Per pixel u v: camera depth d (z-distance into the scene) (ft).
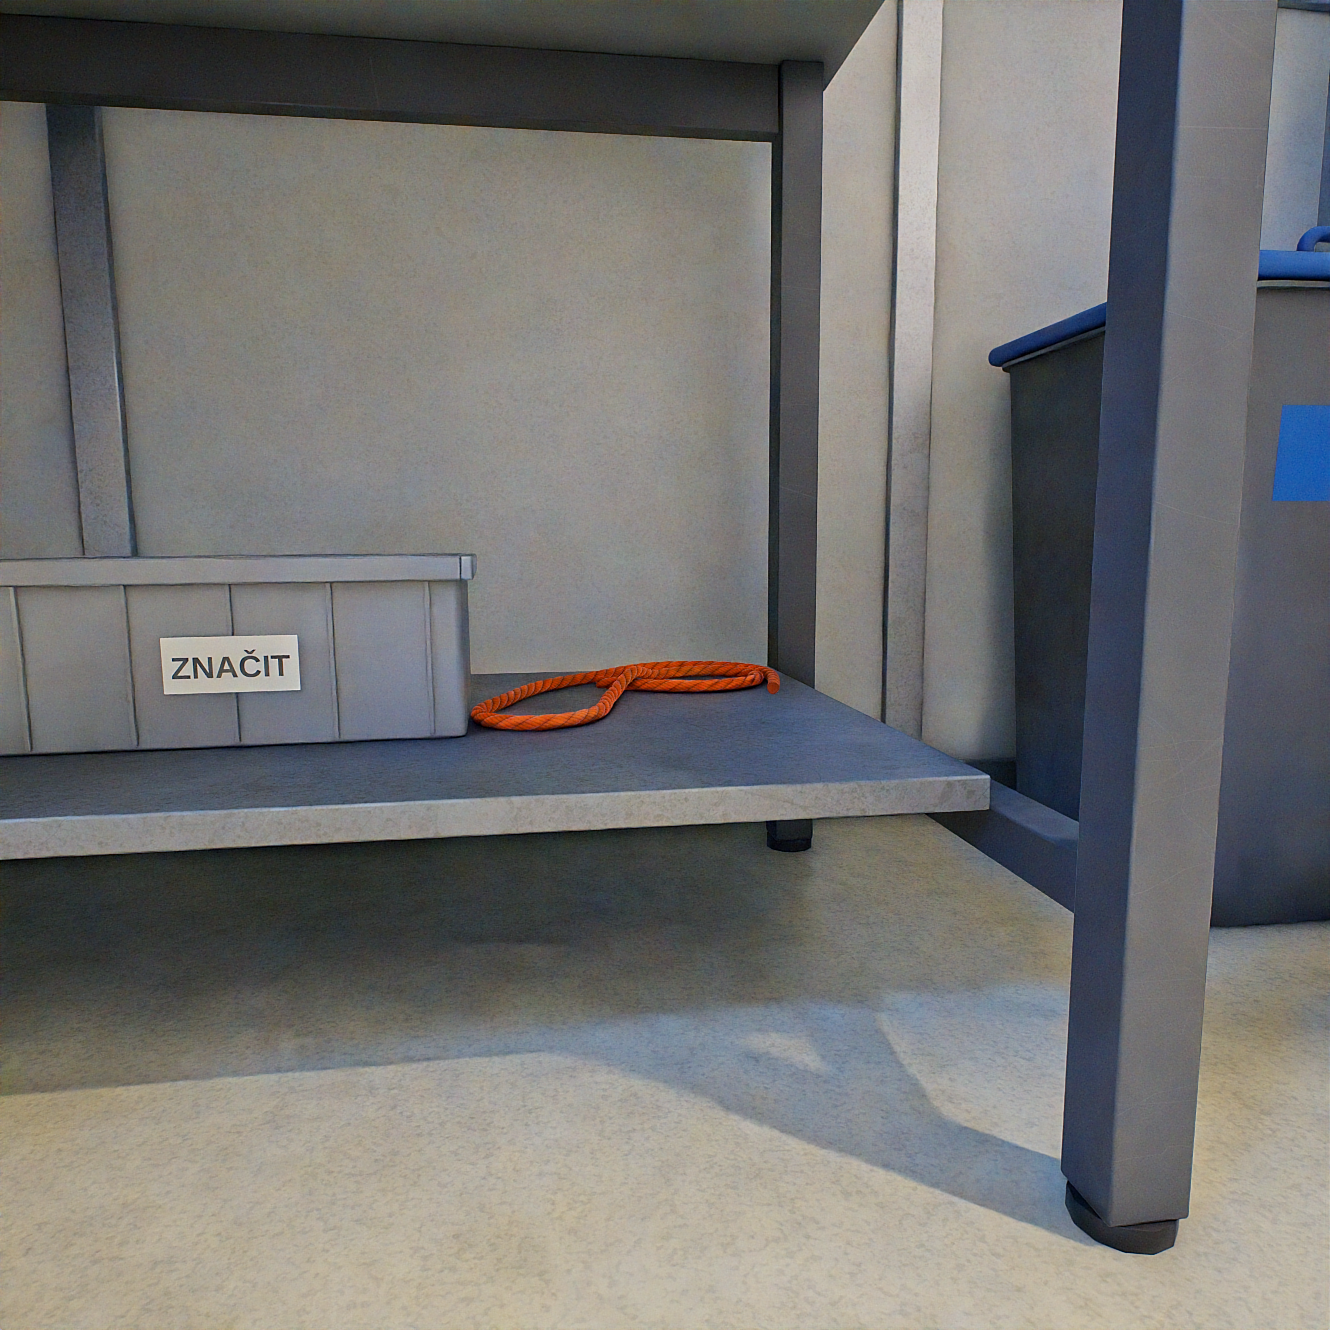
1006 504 3.543
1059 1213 1.463
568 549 3.331
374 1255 1.387
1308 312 2.255
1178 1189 1.382
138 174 2.984
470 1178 1.555
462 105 2.769
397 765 1.790
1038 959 2.352
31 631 1.860
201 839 1.499
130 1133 1.681
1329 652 2.421
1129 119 1.262
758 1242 1.407
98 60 2.620
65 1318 1.278
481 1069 1.877
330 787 1.631
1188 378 1.219
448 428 3.219
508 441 3.253
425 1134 1.672
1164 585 1.252
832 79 3.251
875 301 3.372
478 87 2.769
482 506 3.269
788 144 2.885
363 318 3.134
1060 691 3.052
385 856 3.168
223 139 3.005
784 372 2.974
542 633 3.356
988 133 3.352
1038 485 3.100
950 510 3.515
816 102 2.881
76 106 2.899
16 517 3.062
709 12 2.600
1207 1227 1.431
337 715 1.974
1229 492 1.248
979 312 3.432
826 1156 1.603
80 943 2.490
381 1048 1.959
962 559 3.547
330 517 3.202
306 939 2.504
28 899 2.805
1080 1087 1.435
